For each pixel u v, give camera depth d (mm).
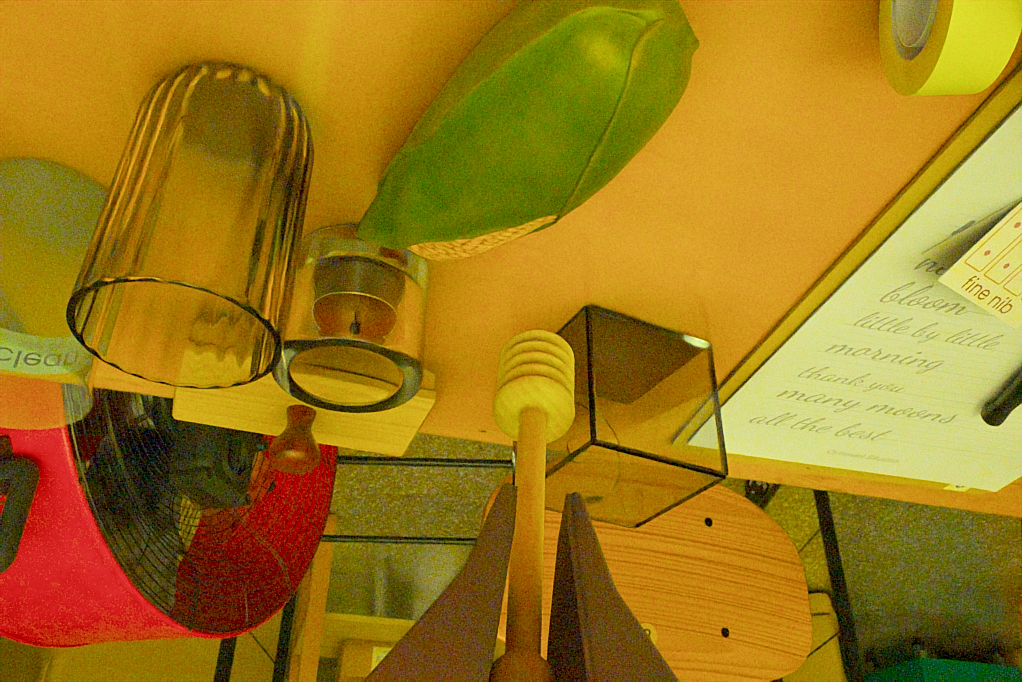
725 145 344
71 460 860
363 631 2697
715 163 352
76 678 2607
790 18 294
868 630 3696
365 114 333
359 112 332
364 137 343
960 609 3426
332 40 305
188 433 1076
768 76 315
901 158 348
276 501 1429
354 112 332
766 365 469
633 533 932
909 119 331
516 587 166
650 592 912
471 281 420
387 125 337
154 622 984
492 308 439
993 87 318
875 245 388
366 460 1876
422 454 2337
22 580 938
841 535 2784
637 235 390
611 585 141
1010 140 331
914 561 2975
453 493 2552
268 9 295
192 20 299
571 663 136
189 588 1315
